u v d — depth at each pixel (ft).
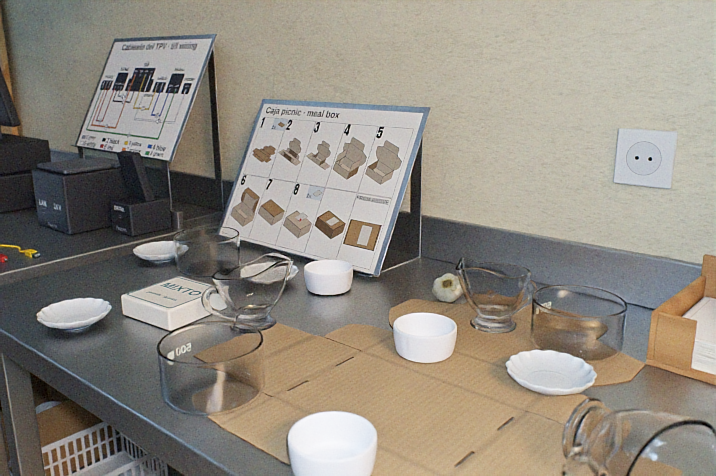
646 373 2.577
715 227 3.071
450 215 4.032
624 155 3.247
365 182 3.930
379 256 3.718
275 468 1.998
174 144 4.829
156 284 3.318
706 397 2.393
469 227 3.824
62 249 4.315
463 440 2.125
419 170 3.947
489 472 1.961
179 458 2.168
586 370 2.480
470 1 3.656
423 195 4.135
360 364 2.656
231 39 5.024
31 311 3.258
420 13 3.882
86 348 2.837
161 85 5.154
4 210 5.351
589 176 3.414
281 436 2.155
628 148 3.228
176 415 2.299
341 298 3.402
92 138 5.557
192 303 3.083
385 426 2.209
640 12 3.096
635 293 3.264
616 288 3.323
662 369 2.608
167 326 3.000
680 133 3.088
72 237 4.603
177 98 4.971
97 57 6.345
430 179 4.075
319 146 4.243
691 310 2.825
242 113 5.114
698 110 3.018
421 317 2.847
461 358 2.702
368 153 3.980
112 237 4.596
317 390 2.451
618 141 3.252
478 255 3.822
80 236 4.628
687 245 3.168
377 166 3.909
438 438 2.137
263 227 4.339
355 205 3.925
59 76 6.917
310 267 3.577
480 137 3.787
